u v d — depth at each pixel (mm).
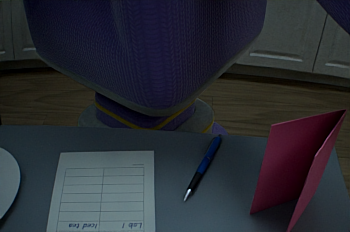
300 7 1723
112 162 559
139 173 551
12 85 1854
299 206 475
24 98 1786
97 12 563
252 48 1896
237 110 1886
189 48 592
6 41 1719
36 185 514
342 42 1859
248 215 527
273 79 2110
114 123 893
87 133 595
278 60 1940
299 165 500
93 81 688
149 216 505
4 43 1727
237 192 552
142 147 588
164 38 540
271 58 1931
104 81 662
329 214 545
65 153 559
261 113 1893
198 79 667
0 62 1910
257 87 2038
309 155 495
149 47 546
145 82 605
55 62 725
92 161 555
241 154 603
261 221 523
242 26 700
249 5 679
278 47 1885
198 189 547
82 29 593
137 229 489
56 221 479
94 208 501
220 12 610
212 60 673
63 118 1713
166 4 496
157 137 606
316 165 436
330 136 430
